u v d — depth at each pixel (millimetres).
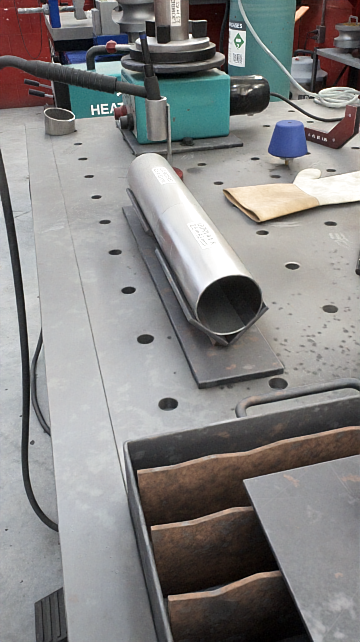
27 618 1231
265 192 857
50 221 816
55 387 508
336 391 493
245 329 526
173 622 278
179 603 270
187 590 338
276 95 1180
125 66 1057
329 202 829
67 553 368
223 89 1067
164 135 892
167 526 303
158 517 358
